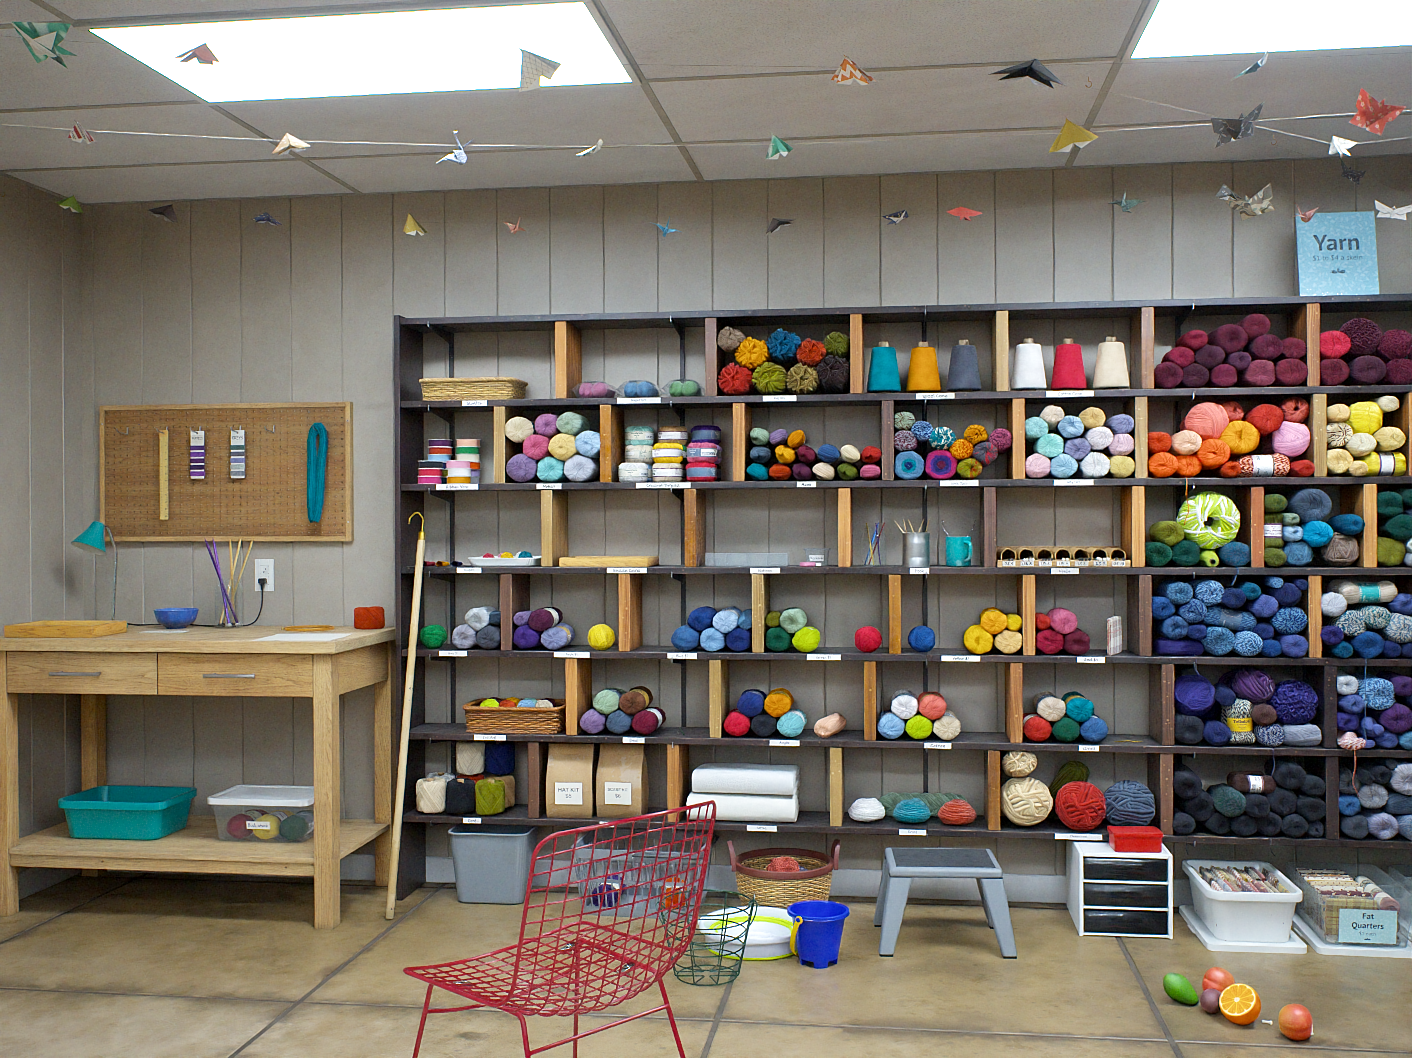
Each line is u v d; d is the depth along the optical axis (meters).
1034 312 4.369
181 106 3.808
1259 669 4.274
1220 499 4.252
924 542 4.394
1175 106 3.847
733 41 3.305
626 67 3.453
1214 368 4.241
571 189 4.749
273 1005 3.606
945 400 4.392
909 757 4.600
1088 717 4.294
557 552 4.589
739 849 4.679
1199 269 4.469
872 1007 3.573
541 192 4.763
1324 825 4.214
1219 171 4.459
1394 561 4.175
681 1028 3.432
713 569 4.445
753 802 4.450
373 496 4.849
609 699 4.496
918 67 3.494
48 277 4.801
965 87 3.670
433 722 4.823
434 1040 3.360
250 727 4.914
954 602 4.578
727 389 4.433
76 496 4.959
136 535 4.944
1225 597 4.220
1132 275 4.497
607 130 4.062
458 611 4.809
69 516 4.917
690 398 4.453
